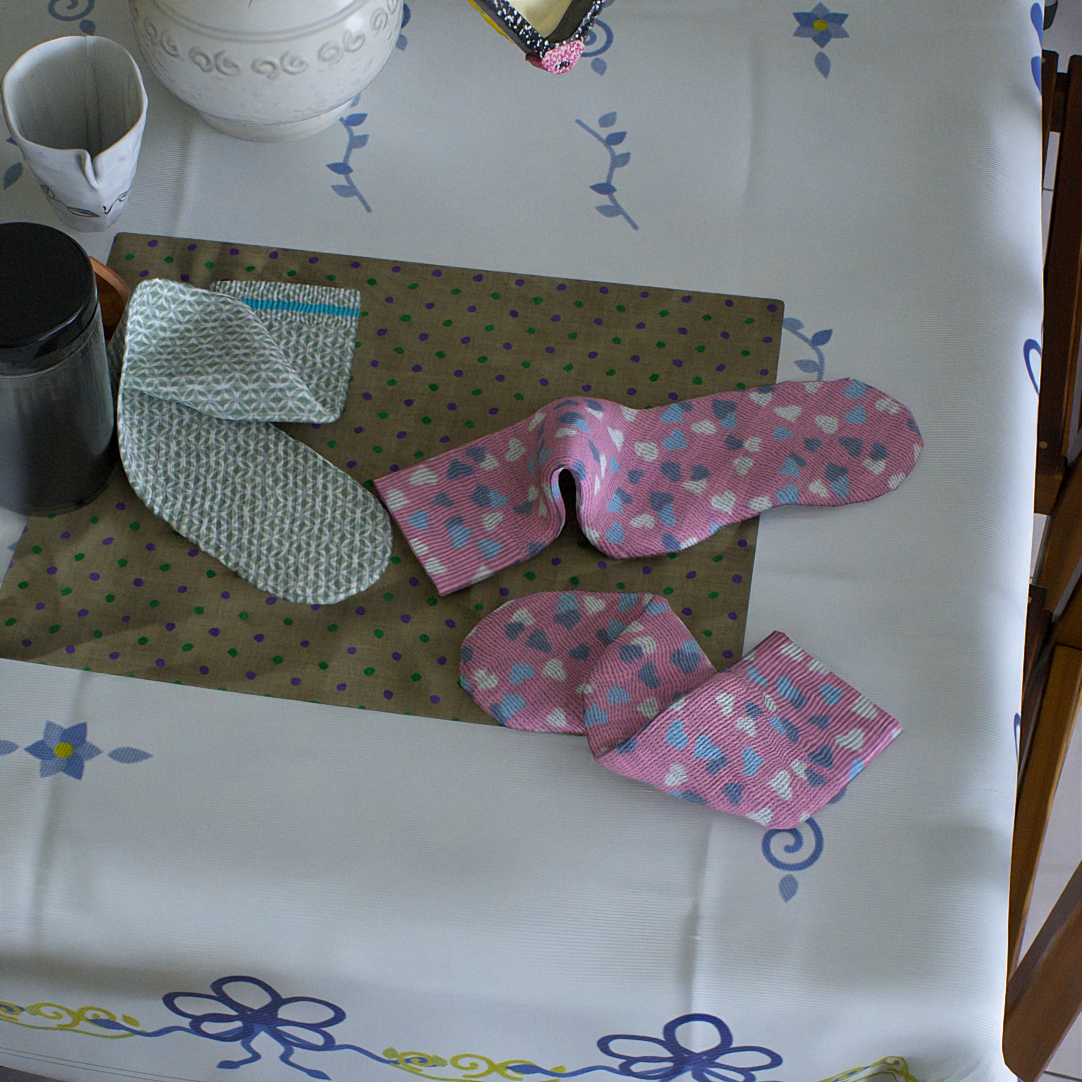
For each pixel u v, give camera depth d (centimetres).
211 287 145.3
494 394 141.5
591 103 153.5
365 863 125.3
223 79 144.5
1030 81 154.2
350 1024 127.8
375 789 128.1
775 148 151.5
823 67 155.1
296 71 144.1
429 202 149.3
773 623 133.4
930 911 123.9
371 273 146.2
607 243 147.5
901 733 129.4
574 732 129.3
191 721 130.3
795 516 137.1
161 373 140.0
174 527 136.2
